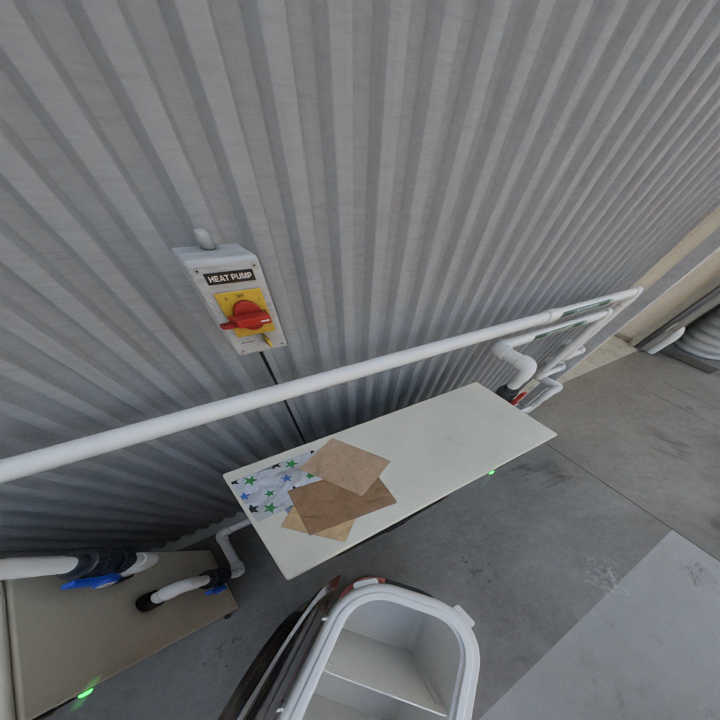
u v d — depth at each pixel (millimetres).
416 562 1370
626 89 437
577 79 392
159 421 458
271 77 263
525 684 1109
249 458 938
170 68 242
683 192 784
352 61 278
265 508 585
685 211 878
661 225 892
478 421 801
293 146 312
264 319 350
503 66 349
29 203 260
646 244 945
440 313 754
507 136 428
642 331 2834
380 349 768
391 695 596
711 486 1819
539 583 1354
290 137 304
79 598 573
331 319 586
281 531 558
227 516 1382
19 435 469
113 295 361
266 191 348
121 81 228
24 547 764
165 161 277
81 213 290
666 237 981
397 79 304
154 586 781
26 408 431
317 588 1264
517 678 1118
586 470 1819
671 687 1140
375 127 337
